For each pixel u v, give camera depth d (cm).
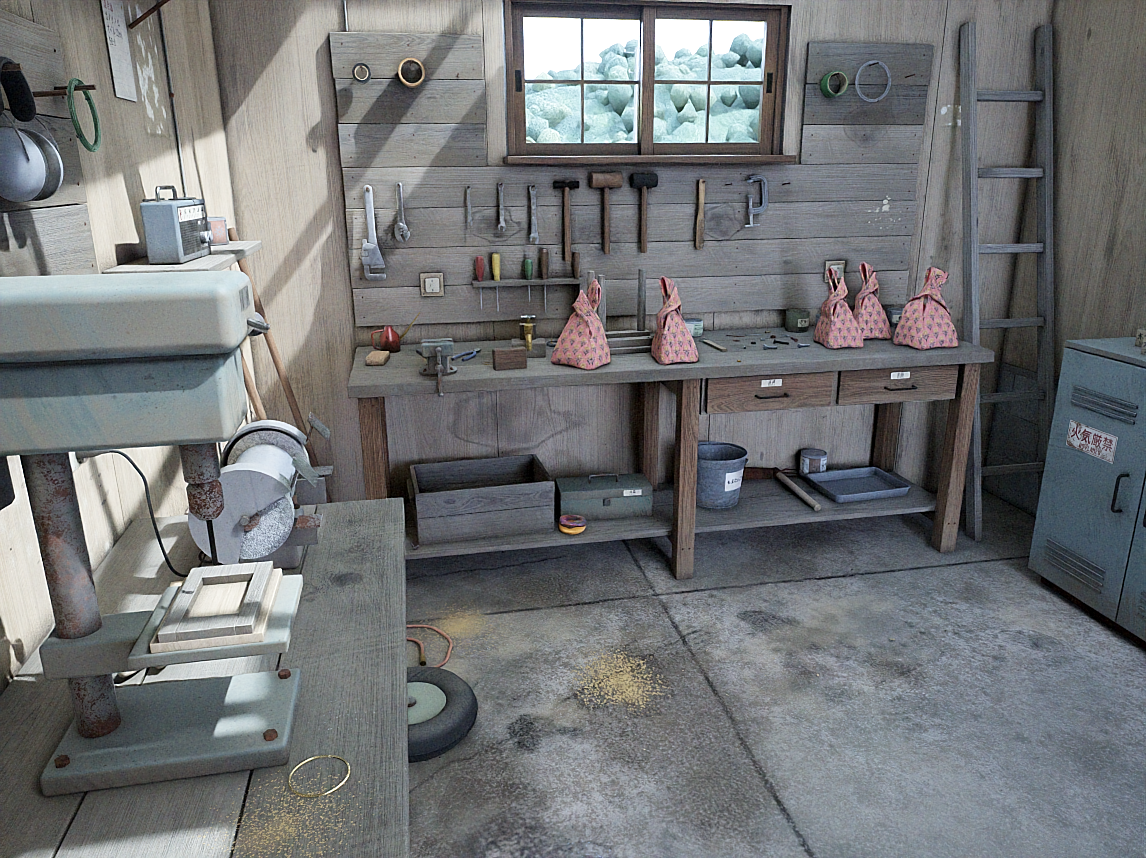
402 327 320.7
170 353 86.0
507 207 313.6
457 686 231.8
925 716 232.0
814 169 332.6
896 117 333.1
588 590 302.8
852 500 336.0
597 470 354.0
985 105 340.9
